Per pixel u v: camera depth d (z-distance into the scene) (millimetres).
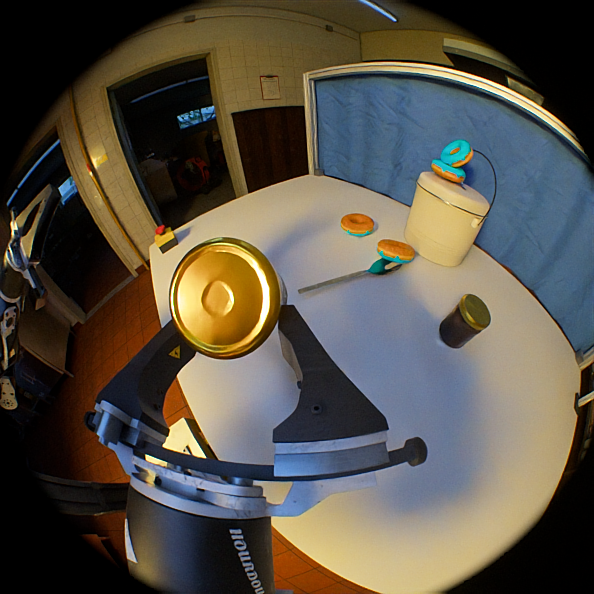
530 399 170
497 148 211
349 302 361
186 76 1381
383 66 234
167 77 1070
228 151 1486
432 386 249
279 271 424
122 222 1200
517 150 158
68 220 2194
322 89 478
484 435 173
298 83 1191
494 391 213
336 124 600
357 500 162
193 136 3105
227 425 240
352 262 427
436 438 197
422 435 206
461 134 281
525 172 179
